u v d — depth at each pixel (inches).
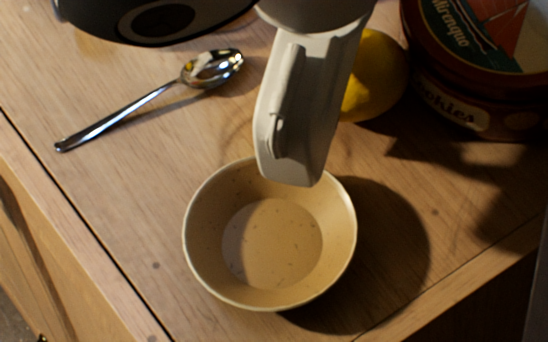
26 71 43.81
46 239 46.29
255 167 41.08
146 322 40.27
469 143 41.91
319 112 36.70
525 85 39.54
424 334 40.18
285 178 38.18
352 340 39.61
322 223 40.81
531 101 40.00
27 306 68.62
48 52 44.04
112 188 41.98
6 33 44.42
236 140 42.40
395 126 42.28
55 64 43.85
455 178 41.47
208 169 42.06
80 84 43.51
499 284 40.81
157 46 32.83
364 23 37.36
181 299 40.40
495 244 40.54
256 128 36.65
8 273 67.06
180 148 42.40
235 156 42.18
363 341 39.57
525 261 40.69
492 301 41.52
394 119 42.38
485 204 41.07
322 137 37.71
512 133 41.34
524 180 41.31
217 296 39.33
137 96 43.22
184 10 31.88
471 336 42.68
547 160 41.53
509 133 41.36
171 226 41.36
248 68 43.40
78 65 43.79
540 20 40.37
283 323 39.92
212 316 40.13
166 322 40.14
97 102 43.21
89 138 42.61
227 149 42.29
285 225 40.94
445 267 40.34
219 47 43.77
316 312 40.00
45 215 41.85
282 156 36.58
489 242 40.58
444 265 40.36
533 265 41.33
